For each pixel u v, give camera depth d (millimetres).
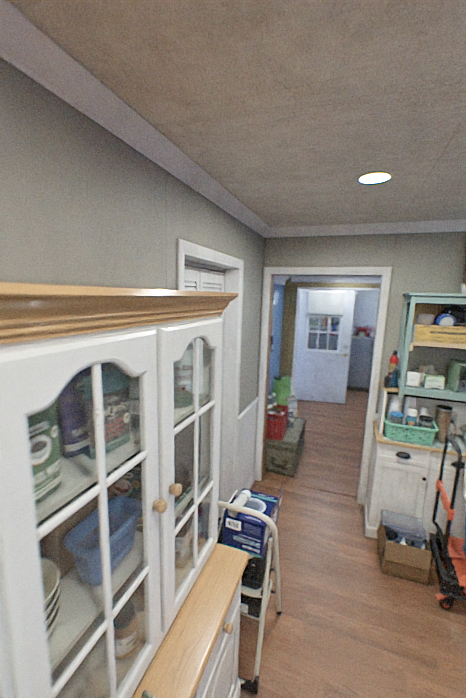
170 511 939
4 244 754
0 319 431
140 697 871
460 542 2202
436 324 2263
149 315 765
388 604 1967
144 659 876
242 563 1314
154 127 1139
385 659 1667
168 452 897
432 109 984
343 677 1582
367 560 2292
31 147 794
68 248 922
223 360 2439
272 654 1674
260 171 1519
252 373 2870
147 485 819
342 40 730
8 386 452
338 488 3145
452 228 2346
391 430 2369
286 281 4092
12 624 498
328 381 5617
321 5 644
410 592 2052
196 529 1138
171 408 891
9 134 743
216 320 1146
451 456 2233
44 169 832
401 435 2353
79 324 570
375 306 6532
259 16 674
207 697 1066
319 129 1122
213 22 692
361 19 674
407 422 2352
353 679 1575
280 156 1349
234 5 650
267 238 2831
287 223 2594
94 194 994
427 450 2265
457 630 1824
